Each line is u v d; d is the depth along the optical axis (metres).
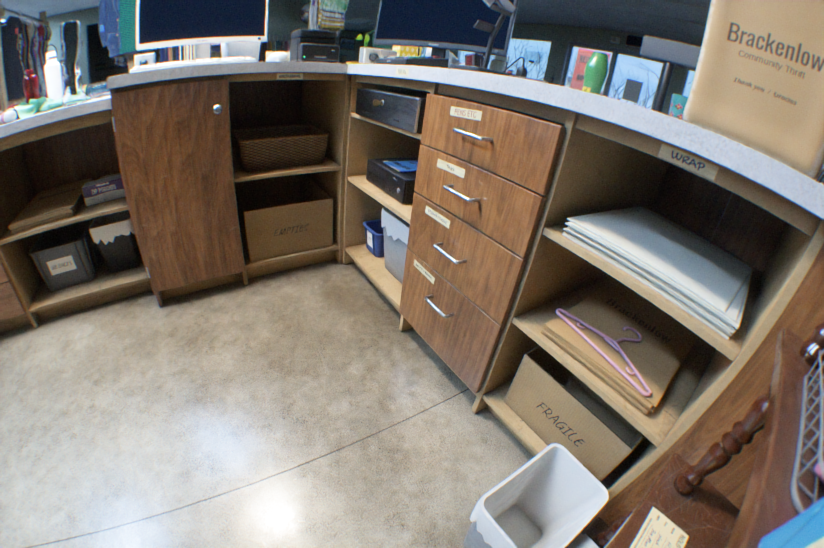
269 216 1.343
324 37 1.058
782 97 0.257
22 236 0.792
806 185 0.252
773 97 0.268
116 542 0.516
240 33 1.053
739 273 0.591
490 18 0.971
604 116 0.471
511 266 0.751
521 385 0.891
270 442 0.861
